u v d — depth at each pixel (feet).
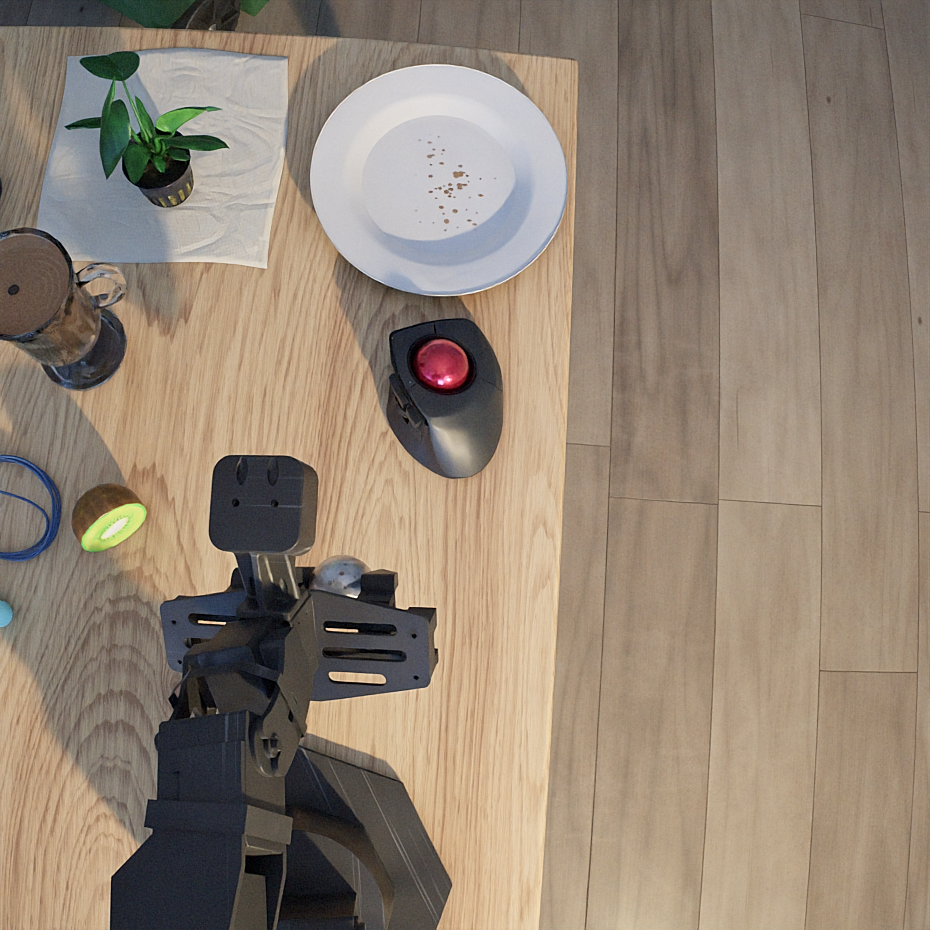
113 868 2.204
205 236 2.522
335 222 2.498
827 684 4.871
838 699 4.860
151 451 2.407
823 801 4.752
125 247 2.501
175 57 2.619
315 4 5.420
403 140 2.602
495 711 2.345
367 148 2.582
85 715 2.271
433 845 2.260
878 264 5.353
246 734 1.304
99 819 2.224
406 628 1.630
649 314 5.187
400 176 2.581
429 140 2.608
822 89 5.556
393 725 2.321
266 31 5.364
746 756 4.772
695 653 4.857
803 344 5.221
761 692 4.841
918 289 5.343
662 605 4.893
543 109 2.665
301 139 2.597
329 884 1.986
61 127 2.556
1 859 2.184
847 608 4.956
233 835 1.225
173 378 2.446
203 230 2.525
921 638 4.952
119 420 2.416
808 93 5.541
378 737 2.313
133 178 2.246
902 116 5.567
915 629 4.959
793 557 4.988
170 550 2.363
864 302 5.299
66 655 2.295
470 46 5.431
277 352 2.478
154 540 2.365
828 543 5.016
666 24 5.559
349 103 2.564
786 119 5.492
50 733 2.255
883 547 5.033
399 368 2.358
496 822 2.293
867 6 5.714
